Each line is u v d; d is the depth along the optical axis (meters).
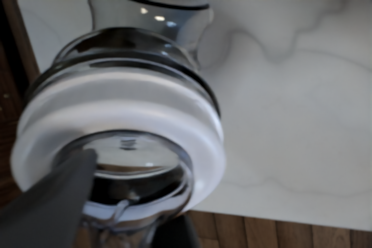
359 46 0.196
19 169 0.099
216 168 0.111
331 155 0.227
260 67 0.225
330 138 0.223
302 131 0.230
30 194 0.074
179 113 0.095
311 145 0.231
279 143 0.240
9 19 1.575
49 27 0.291
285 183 0.250
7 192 1.560
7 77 1.548
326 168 0.232
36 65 1.612
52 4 0.280
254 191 0.264
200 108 0.110
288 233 1.359
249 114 0.242
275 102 0.230
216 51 0.234
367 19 0.189
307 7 0.200
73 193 0.063
